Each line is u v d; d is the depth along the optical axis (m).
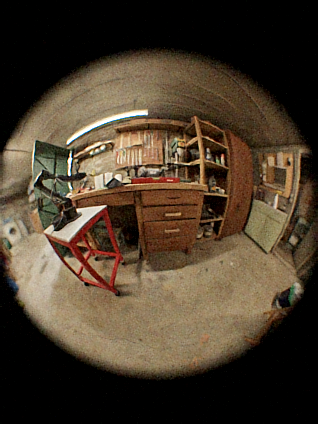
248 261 0.575
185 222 0.813
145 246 0.916
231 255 0.836
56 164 0.457
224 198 1.061
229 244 1.059
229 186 0.857
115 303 0.391
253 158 0.677
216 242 1.185
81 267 0.515
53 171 0.435
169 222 0.796
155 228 0.807
